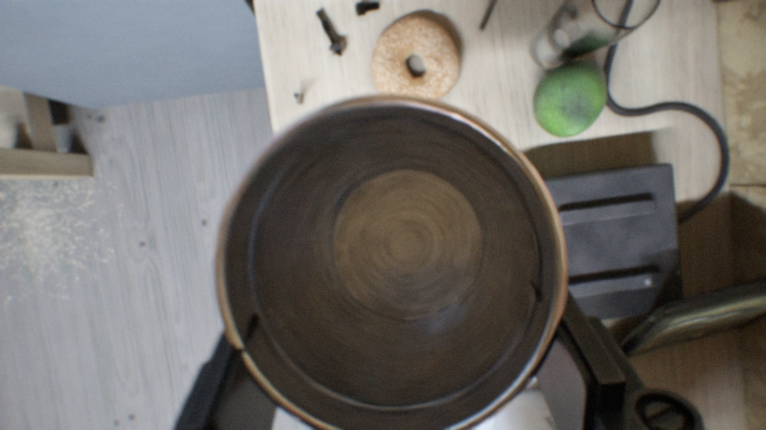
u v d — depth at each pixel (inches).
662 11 19.02
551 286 4.24
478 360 5.20
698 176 19.60
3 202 52.56
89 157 52.32
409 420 4.65
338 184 7.00
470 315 6.71
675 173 19.56
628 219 17.16
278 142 4.40
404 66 18.02
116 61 34.66
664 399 3.47
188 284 53.93
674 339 18.65
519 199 4.73
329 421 4.46
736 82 18.77
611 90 19.21
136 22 27.99
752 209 18.82
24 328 53.73
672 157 19.50
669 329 16.49
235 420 4.07
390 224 8.01
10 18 25.22
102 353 54.24
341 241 8.11
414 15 18.73
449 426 4.29
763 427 19.77
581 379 3.66
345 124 4.84
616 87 19.20
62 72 35.55
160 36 30.79
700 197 19.67
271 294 5.42
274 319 5.26
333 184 6.79
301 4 18.56
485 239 7.58
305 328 5.82
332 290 7.43
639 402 3.50
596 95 16.41
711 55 19.22
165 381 54.73
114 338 54.15
